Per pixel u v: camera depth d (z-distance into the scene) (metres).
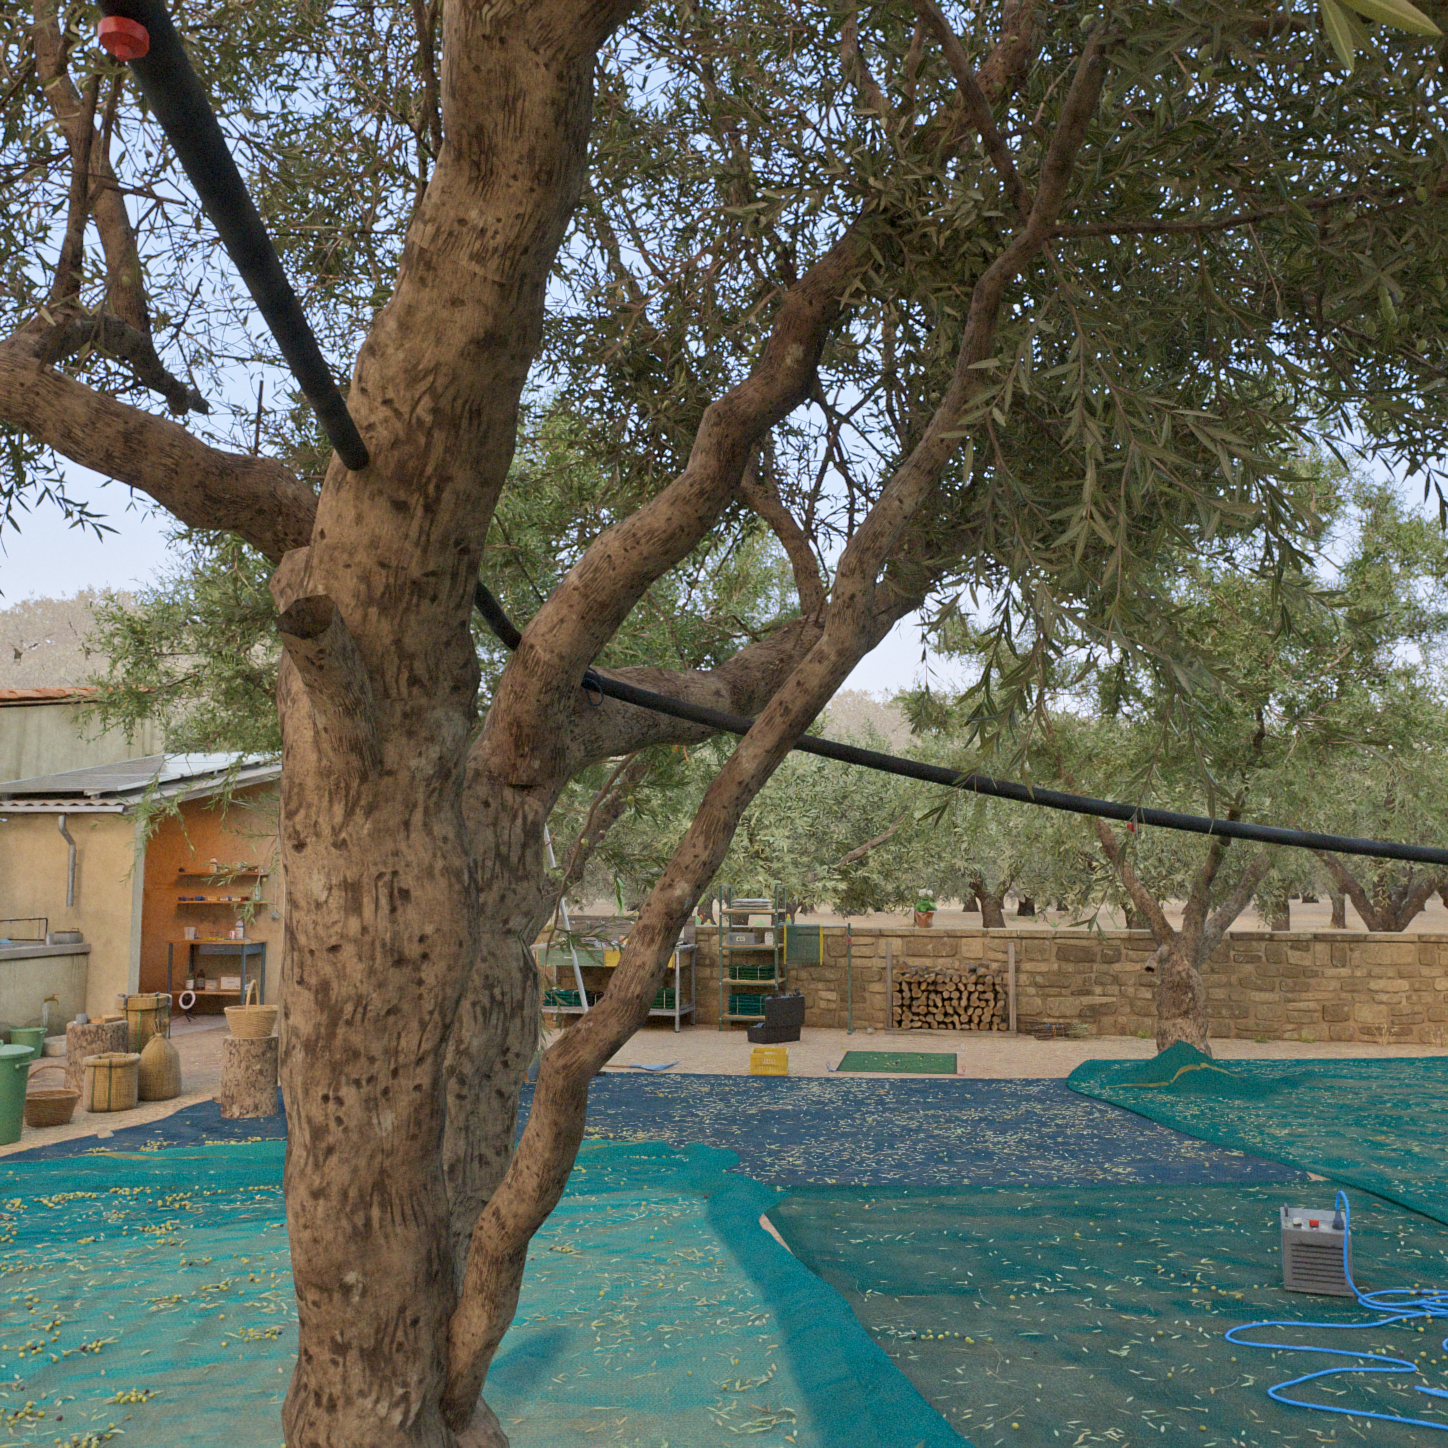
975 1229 6.383
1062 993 14.011
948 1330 4.985
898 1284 5.536
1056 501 1.894
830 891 22.704
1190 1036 10.801
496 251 1.456
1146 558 4.617
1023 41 2.296
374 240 3.346
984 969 13.799
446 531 1.639
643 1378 4.507
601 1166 7.699
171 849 16.200
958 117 2.278
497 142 1.400
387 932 1.754
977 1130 8.807
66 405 2.043
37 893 13.378
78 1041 9.726
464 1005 2.196
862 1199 6.961
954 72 1.648
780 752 1.770
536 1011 2.275
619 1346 4.808
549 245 1.492
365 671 1.712
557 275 2.491
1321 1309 5.229
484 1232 1.803
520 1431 4.095
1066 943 14.050
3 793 13.451
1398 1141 8.454
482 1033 2.189
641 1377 4.515
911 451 3.703
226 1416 4.205
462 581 1.703
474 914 1.835
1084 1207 6.803
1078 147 1.622
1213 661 2.063
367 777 1.734
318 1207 1.736
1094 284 1.693
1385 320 2.689
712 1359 4.681
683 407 3.510
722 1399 4.329
